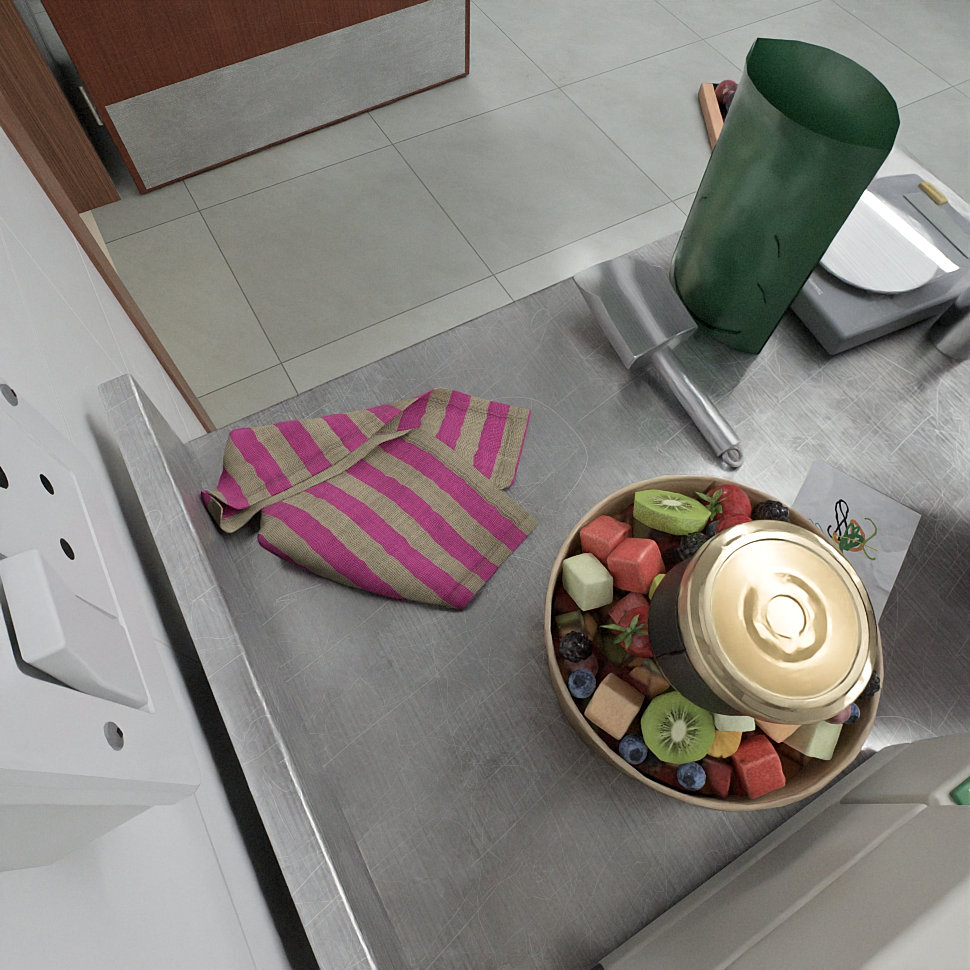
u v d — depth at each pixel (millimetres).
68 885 152
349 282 1689
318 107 1890
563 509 423
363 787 346
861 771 337
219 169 1869
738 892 283
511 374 470
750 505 337
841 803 317
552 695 370
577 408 458
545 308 498
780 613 229
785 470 440
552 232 1791
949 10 2365
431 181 1870
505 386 465
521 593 397
